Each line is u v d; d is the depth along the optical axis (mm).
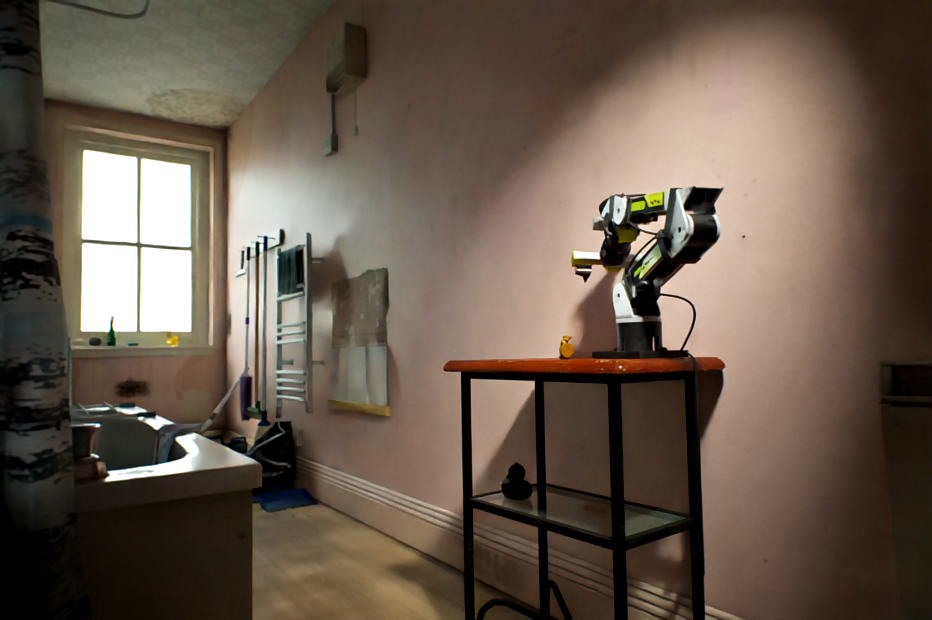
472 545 1520
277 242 3767
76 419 1842
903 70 1064
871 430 1096
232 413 4642
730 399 1319
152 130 4597
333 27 3145
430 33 2358
